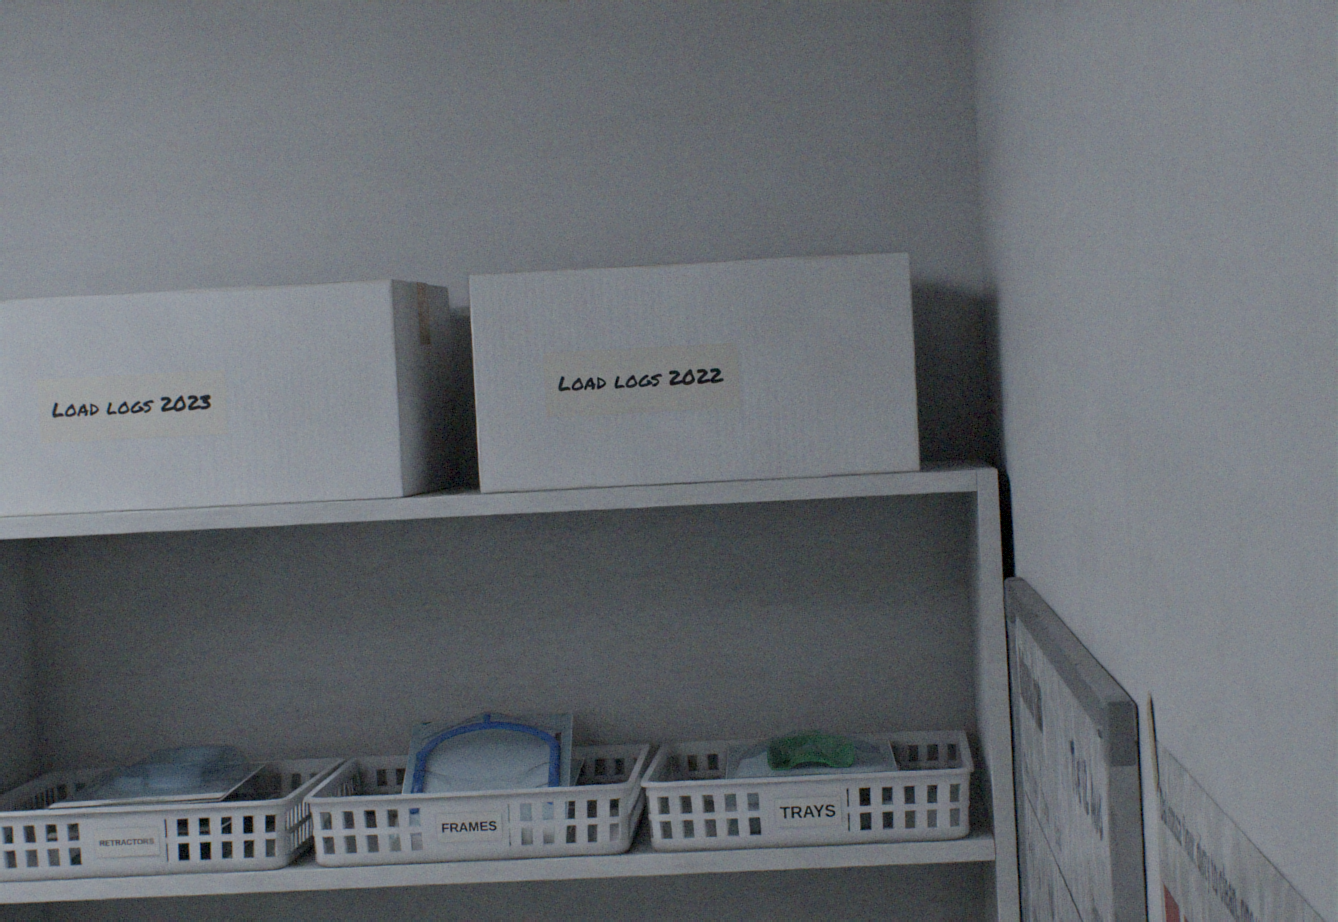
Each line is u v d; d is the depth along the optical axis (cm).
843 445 249.9
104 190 280.5
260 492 252.4
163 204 280.3
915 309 277.1
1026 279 213.8
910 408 249.7
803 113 277.3
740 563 277.3
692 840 249.2
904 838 248.2
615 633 278.0
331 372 251.6
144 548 279.9
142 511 251.6
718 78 277.6
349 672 279.3
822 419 250.0
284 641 279.5
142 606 280.1
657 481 250.5
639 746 275.9
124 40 280.1
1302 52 84.6
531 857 250.1
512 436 250.8
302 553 279.2
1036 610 202.4
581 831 249.5
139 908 280.7
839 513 276.8
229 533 279.5
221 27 279.7
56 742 280.7
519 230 278.7
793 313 249.9
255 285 280.0
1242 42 96.7
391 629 279.0
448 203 279.0
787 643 277.2
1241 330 100.4
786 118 277.3
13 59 280.7
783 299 249.9
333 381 251.6
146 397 253.1
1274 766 97.8
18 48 280.6
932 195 276.9
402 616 278.9
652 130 278.0
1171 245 120.1
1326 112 81.0
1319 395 84.7
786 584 277.1
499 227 278.8
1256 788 102.6
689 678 277.7
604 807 249.3
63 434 253.9
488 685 278.7
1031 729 217.1
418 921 279.4
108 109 280.4
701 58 277.6
